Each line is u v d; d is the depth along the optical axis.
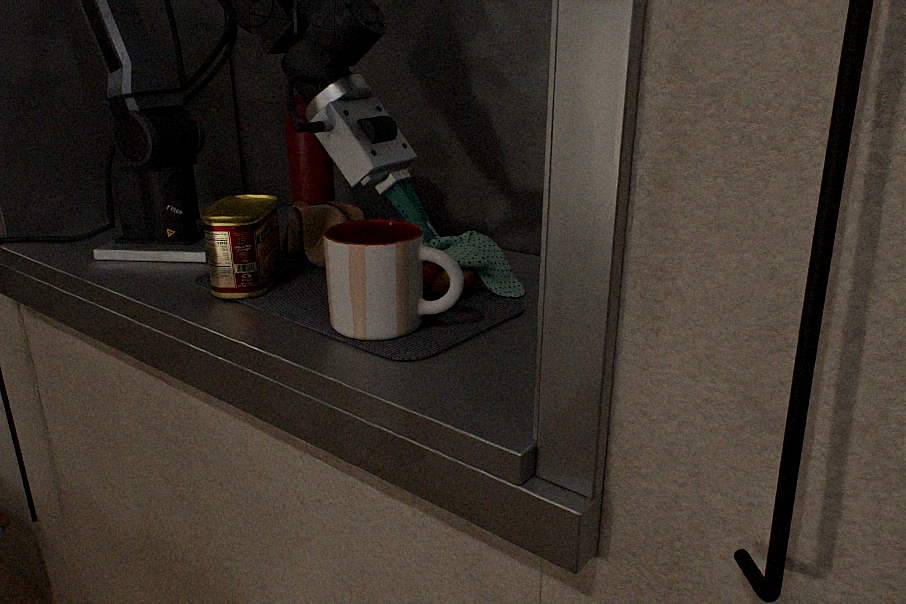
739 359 0.368
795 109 0.320
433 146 0.907
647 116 0.363
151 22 1.000
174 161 0.839
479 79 0.836
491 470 0.461
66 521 1.116
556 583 0.494
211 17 1.068
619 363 0.414
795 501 0.371
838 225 0.323
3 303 1.021
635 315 0.399
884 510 0.345
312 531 0.675
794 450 0.322
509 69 0.808
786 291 0.345
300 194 0.888
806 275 0.337
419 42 0.875
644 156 0.370
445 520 0.550
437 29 0.854
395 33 0.895
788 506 0.330
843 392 0.341
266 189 1.145
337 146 0.680
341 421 0.548
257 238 0.685
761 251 0.347
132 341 0.733
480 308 0.673
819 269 0.298
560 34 0.365
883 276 0.317
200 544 0.837
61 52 0.918
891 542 0.347
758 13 0.319
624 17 0.342
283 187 1.117
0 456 1.238
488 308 0.673
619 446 0.430
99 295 0.751
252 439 0.697
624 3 0.341
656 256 0.381
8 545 1.365
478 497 0.476
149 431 0.839
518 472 0.447
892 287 0.316
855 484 0.350
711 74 0.338
